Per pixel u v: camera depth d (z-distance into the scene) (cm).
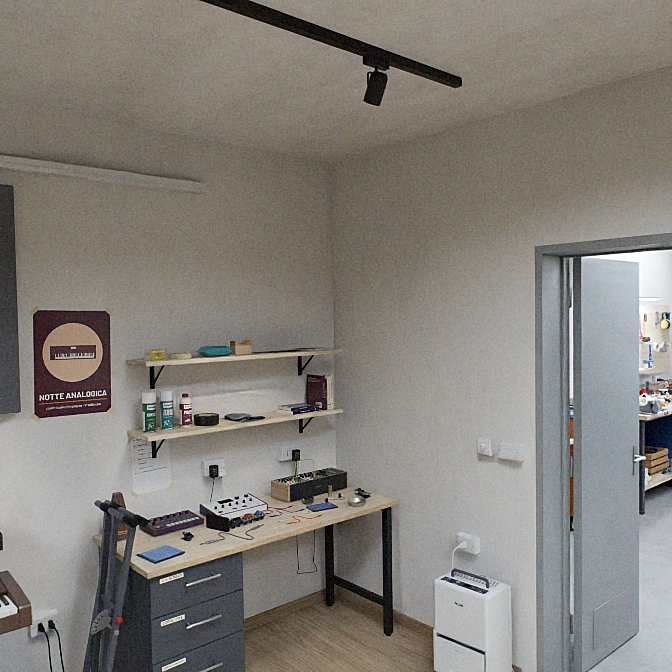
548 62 251.3
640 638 359.7
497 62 250.5
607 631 339.5
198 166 350.8
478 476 334.8
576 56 245.8
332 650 352.2
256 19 203.4
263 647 356.5
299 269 397.6
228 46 231.6
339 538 420.1
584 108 284.5
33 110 295.0
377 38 226.9
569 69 259.0
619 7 206.4
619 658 339.4
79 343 310.3
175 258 342.7
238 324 369.2
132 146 326.1
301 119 319.8
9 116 288.4
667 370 752.1
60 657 307.0
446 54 242.0
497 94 287.5
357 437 403.6
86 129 310.9
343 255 407.3
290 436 395.2
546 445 308.0
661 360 740.7
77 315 309.5
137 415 330.3
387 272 378.8
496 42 231.9
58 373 304.1
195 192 346.4
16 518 293.2
